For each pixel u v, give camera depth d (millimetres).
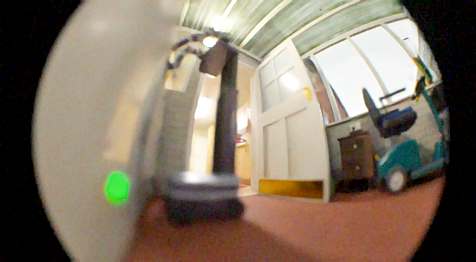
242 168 2478
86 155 68
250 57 2015
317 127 895
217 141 836
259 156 1506
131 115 233
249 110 2619
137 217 351
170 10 167
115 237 92
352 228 253
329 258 157
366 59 810
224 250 284
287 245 294
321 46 1494
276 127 1350
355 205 461
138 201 398
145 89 291
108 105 116
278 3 932
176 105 1124
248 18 1289
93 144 86
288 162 1111
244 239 366
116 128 162
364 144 737
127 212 195
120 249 87
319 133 872
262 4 998
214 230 432
